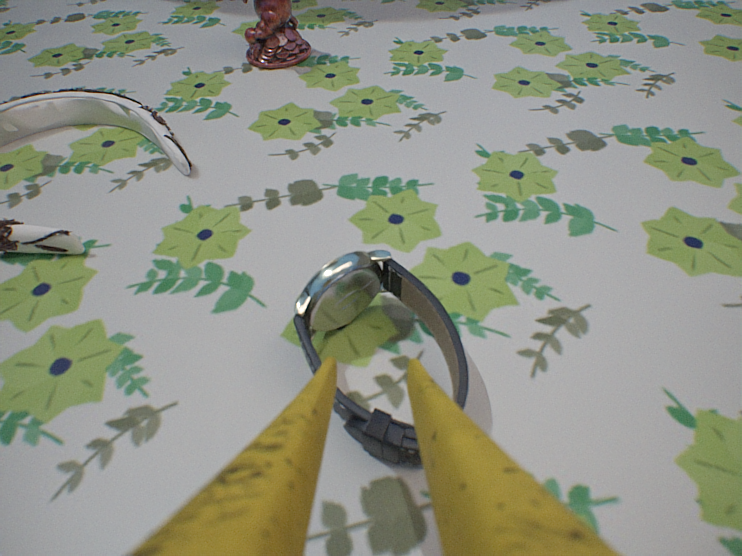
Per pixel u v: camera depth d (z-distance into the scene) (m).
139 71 0.427
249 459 0.069
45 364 0.219
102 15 0.530
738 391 0.195
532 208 0.278
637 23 0.452
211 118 0.365
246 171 0.316
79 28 0.506
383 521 0.168
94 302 0.244
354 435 0.177
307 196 0.295
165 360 0.218
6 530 0.172
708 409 0.191
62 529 0.171
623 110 0.347
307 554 0.162
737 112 0.339
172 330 0.229
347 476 0.179
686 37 0.427
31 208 0.299
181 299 0.242
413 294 0.204
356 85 0.391
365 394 0.202
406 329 0.224
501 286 0.239
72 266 0.262
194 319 0.233
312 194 0.296
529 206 0.279
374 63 0.418
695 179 0.290
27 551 0.167
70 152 0.341
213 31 0.484
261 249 0.265
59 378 0.214
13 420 0.201
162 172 0.319
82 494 0.179
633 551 0.159
